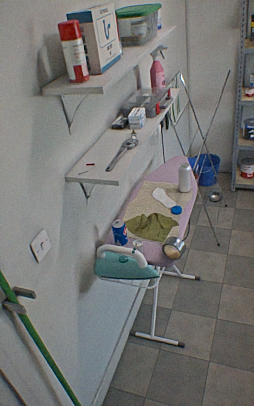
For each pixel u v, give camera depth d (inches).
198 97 126.09
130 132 58.74
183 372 75.46
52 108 44.44
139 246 57.93
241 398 69.22
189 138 137.53
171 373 75.64
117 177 46.90
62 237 50.38
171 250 58.16
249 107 121.87
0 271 36.53
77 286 56.64
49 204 46.19
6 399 32.96
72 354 57.39
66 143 48.69
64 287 52.47
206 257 103.37
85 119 53.29
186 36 114.59
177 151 118.91
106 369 73.53
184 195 71.83
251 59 112.01
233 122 127.29
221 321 84.78
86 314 61.15
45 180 44.70
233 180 126.18
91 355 65.22
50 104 43.91
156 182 77.31
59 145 47.01
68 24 36.65
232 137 131.01
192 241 109.91
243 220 115.04
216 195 128.18
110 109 61.84
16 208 39.66
